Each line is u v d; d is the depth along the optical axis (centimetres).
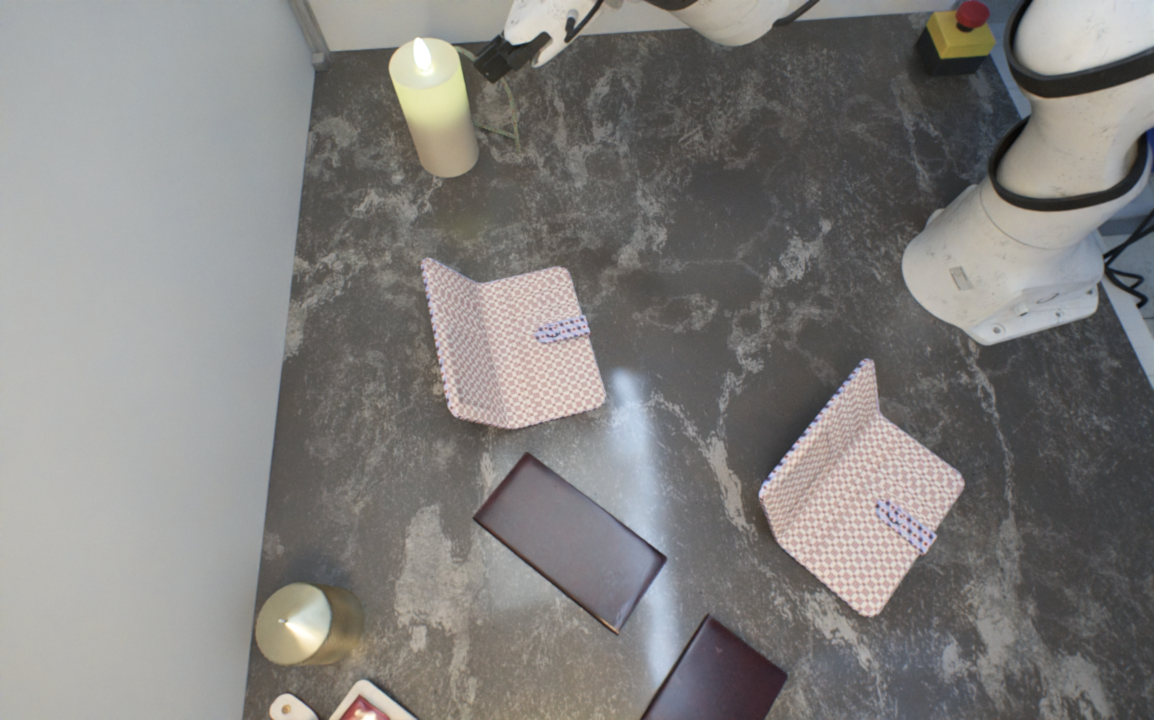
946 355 73.4
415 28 91.7
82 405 42.5
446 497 67.0
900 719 58.4
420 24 91.2
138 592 46.4
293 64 84.4
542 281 77.0
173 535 51.0
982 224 65.2
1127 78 44.4
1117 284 76.8
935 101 89.3
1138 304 78.4
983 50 87.5
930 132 87.0
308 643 53.4
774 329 74.9
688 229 80.8
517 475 66.9
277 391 71.6
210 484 56.8
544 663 60.5
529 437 69.7
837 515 65.4
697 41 94.4
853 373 62.7
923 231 78.3
